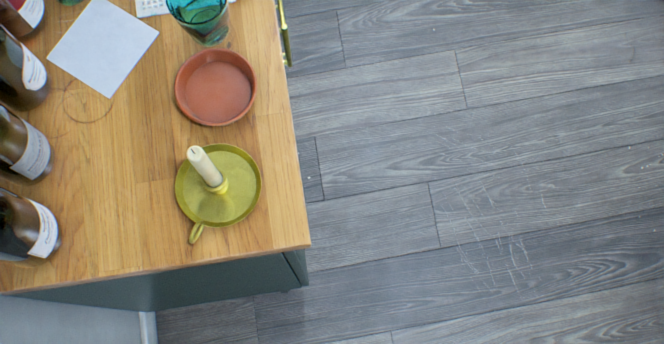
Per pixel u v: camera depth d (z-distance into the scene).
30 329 1.023
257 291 1.560
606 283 1.772
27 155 0.835
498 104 1.895
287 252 0.957
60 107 0.939
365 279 1.772
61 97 0.943
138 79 0.950
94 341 1.304
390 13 1.964
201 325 1.741
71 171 0.916
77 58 0.956
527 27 1.954
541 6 1.971
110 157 0.921
